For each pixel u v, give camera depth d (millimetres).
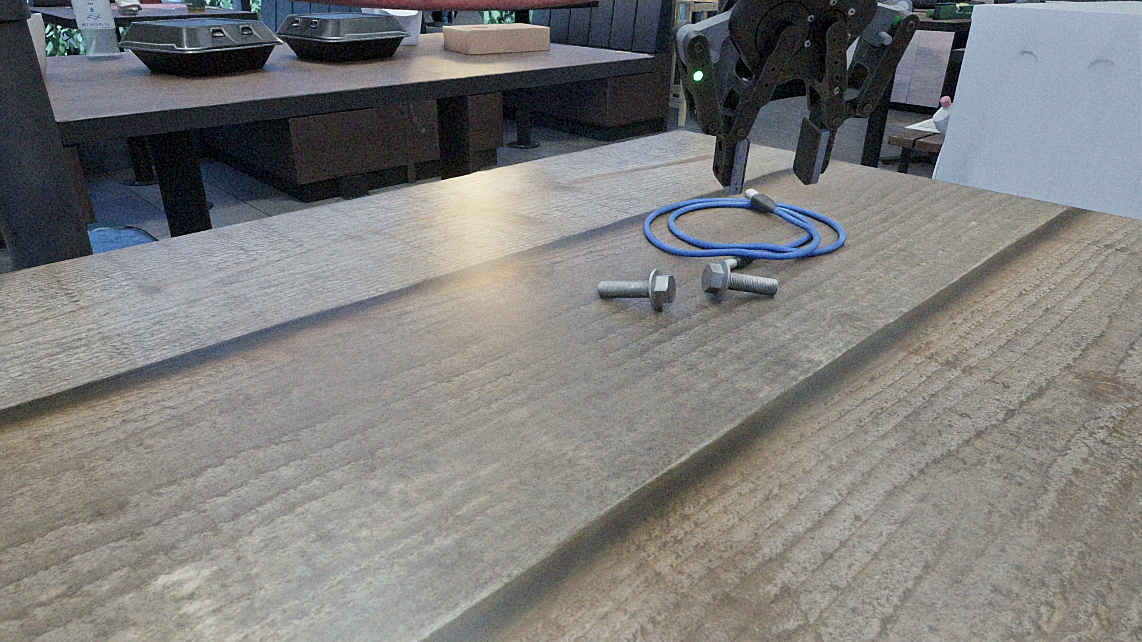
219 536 302
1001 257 603
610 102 4232
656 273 497
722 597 276
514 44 1694
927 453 360
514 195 745
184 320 481
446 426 375
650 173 828
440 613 268
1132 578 288
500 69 1432
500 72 1394
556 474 341
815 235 612
